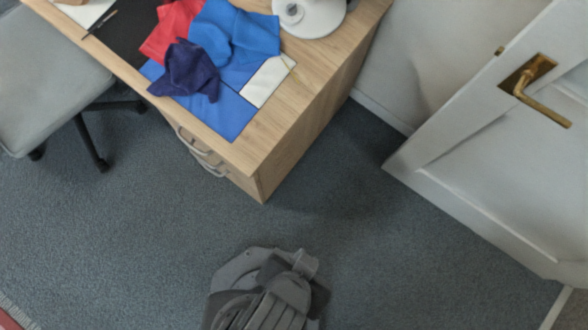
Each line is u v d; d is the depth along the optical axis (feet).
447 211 5.695
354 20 3.789
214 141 3.504
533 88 2.747
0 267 5.550
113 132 6.010
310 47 3.720
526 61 2.580
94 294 5.482
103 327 5.387
